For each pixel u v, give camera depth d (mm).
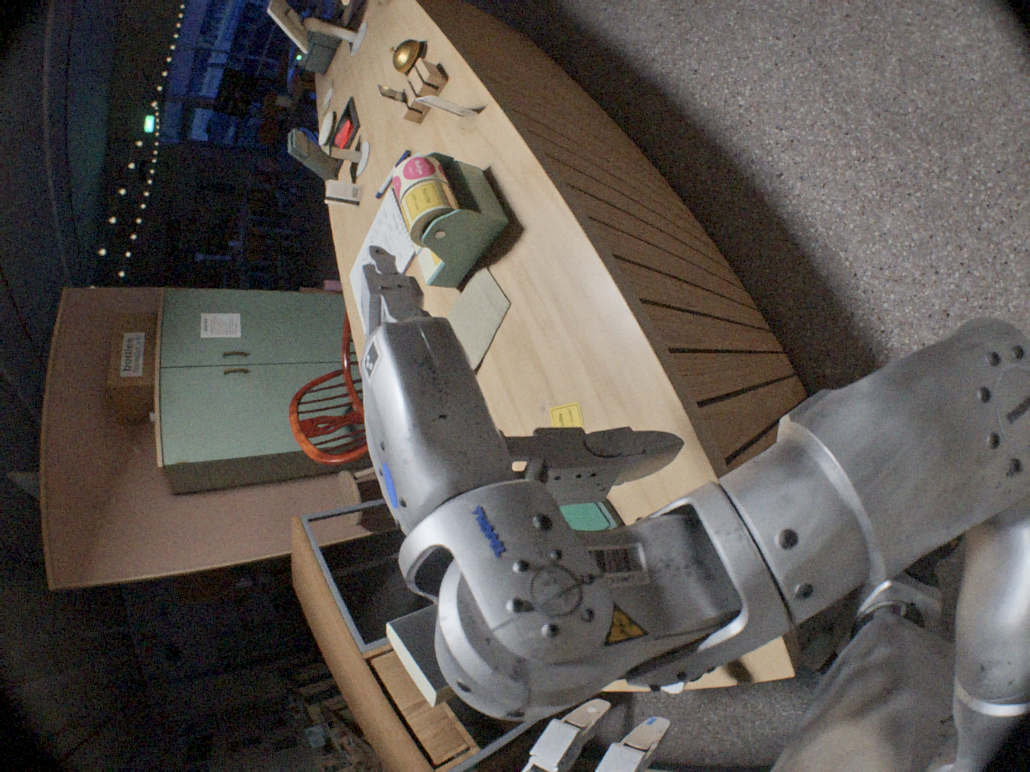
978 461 67
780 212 998
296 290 4791
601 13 1360
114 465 1305
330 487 2016
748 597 89
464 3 1261
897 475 78
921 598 265
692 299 601
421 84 590
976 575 78
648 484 372
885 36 627
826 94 823
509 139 494
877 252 803
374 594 3345
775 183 996
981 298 592
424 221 441
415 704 906
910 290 745
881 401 88
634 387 382
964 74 481
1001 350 70
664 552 112
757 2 893
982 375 71
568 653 84
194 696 4281
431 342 149
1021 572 56
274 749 2940
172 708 3871
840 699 186
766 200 1024
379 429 144
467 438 131
